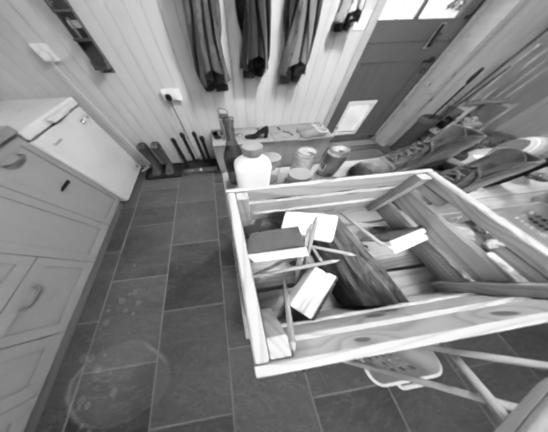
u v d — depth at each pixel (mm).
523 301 191
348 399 759
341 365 831
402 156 453
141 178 1789
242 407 748
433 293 288
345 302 271
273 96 1365
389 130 1986
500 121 1995
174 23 919
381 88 1615
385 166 460
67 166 1028
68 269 922
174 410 745
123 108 1300
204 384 796
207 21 845
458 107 1574
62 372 829
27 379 686
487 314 170
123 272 1144
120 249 1255
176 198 1590
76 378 815
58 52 966
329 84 1334
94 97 1204
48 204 884
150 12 872
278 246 235
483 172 343
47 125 954
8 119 916
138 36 949
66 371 831
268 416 730
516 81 1403
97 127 1334
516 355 846
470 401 750
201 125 1527
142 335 920
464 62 1299
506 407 397
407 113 1758
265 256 244
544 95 1716
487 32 1159
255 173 319
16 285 705
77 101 1214
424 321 175
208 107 1380
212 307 1002
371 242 334
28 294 736
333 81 1316
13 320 681
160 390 785
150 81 1157
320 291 244
